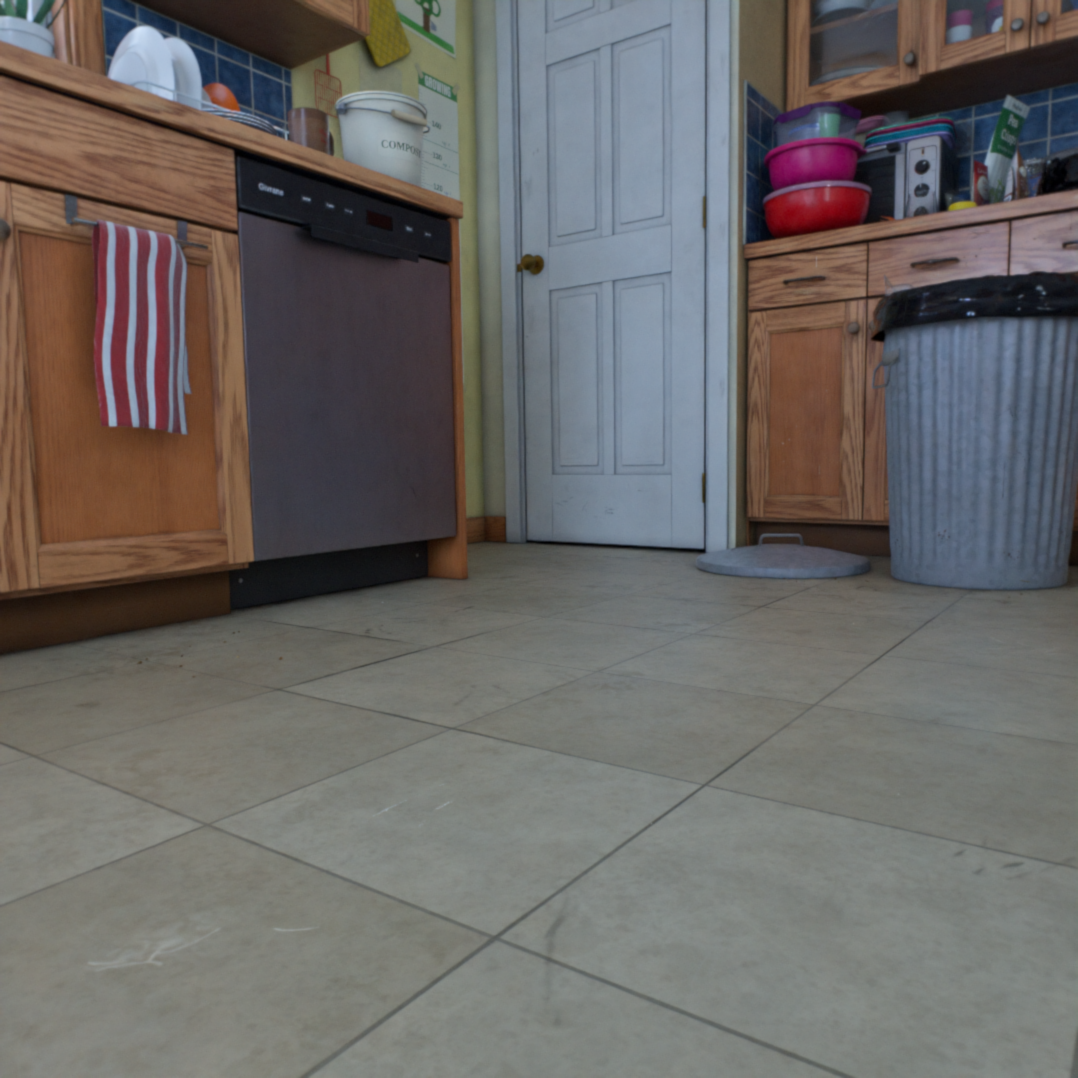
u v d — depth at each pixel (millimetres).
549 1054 436
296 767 853
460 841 681
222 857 660
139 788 804
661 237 2664
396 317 1953
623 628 1516
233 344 1609
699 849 661
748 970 505
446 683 1163
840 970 503
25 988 499
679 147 2604
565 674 1201
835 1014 464
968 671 1182
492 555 2697
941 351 1857
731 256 2538
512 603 1797
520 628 1531
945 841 668
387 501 1955
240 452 1631
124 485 1462
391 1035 453
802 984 491
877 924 552
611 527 2861
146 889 613
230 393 1608
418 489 2034
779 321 2533
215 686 1167
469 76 3000
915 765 831
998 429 1823
